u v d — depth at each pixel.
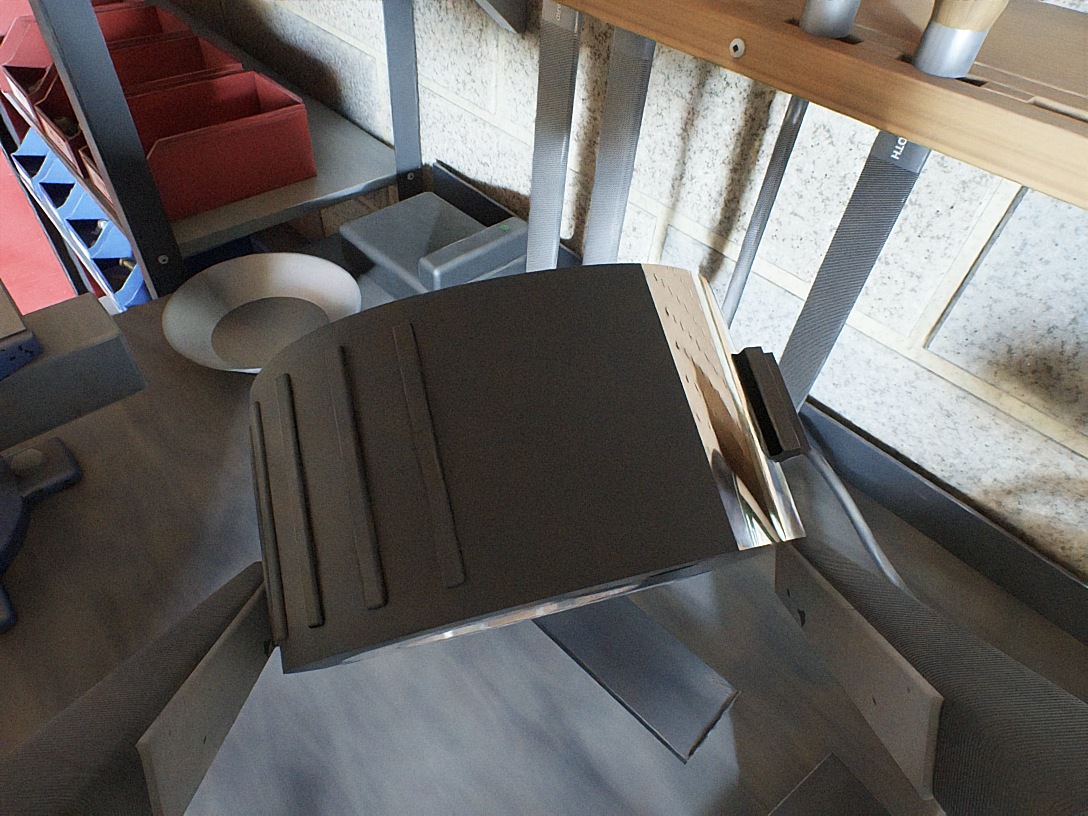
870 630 0.078
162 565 0.415
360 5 0.709
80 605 0.394
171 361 0.539
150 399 0.510
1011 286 0.369
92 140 0.527
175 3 1.093
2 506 0.418
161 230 0.596
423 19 0.642
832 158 0.411
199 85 0.686
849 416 0.484
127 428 0.489
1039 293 0.360
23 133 1.226
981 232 0.372
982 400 0.412
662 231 0.543
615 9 0.300
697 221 0.509
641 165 0.525
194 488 0.456
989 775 0.060
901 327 0.427
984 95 0.219
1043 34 0.270
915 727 0.069
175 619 0.391
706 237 0.513
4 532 0.409
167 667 0.077
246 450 0.481
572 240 0.624
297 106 0.661
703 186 0.490
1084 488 0.387
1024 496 0.415
